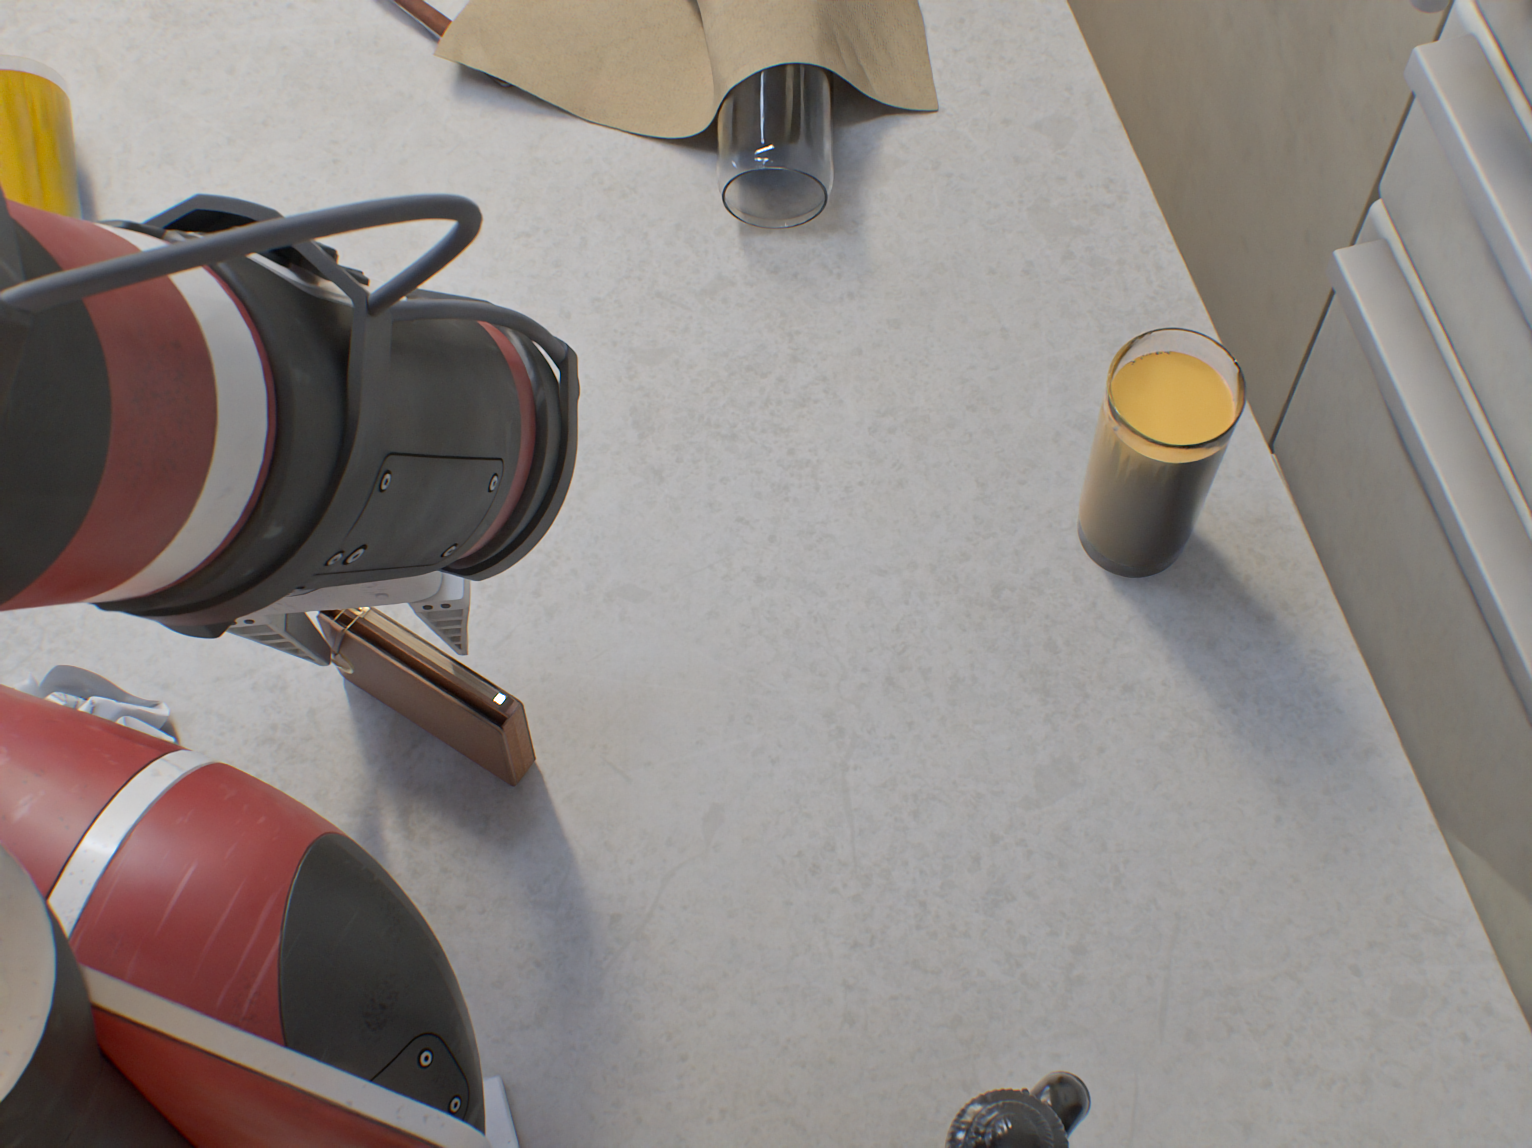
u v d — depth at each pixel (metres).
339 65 1.365
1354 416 1.545
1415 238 1.387
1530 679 1.301
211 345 0.516
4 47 1.367
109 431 0.462
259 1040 0.532
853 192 1.329
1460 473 1.356
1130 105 2.028
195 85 1.357
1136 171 1.338
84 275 0.414
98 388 0.457
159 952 0.724
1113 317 1.293
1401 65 1.490
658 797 1.164
